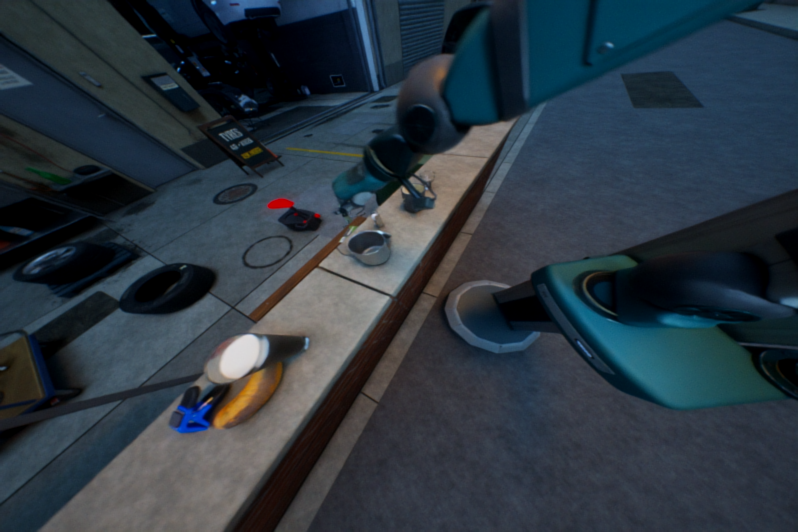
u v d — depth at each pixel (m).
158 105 2.583
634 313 0.256
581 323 0.288
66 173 2.268
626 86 3.458
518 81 0.097
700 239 0.262
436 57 0.115
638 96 3.091
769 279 0.159
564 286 0.322
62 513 0.261
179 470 0.275
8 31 1.726
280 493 0.526
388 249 0.458
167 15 4.131
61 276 1.619
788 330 0.216
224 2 3.537
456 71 0.104
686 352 0.247
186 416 0.277
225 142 2.354
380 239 0.458
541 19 0.078
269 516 0.550
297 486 0.740
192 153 3.066
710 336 0.255
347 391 0.665
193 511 0.248
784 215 0.202
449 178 0.685
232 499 0.251
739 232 0.231
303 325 0.394
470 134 0.910
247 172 2.898
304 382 0.327
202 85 6.514
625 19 0.071
